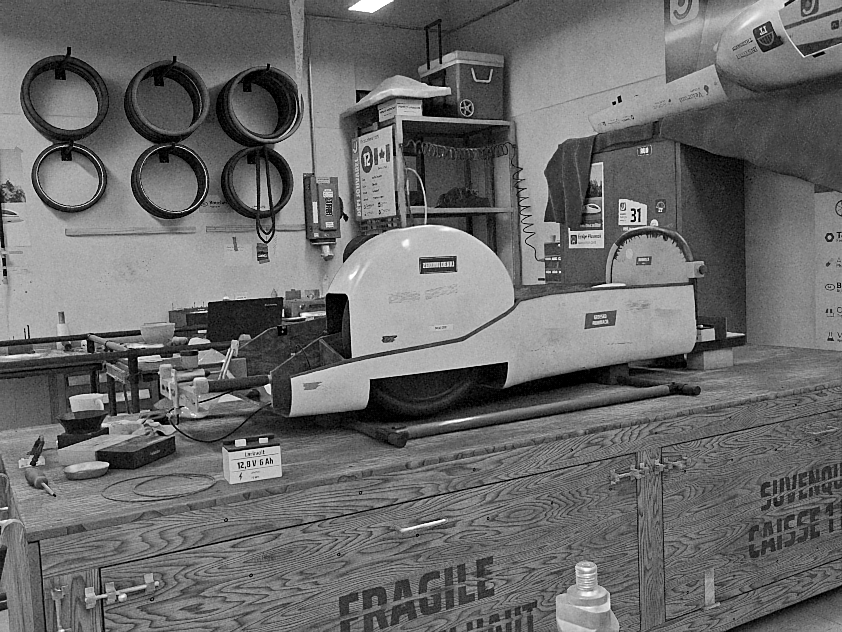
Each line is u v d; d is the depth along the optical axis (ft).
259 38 18.935
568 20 17.532
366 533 6.060
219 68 18.499
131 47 17.537
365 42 20.287
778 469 8.427
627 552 7.402
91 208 17.264
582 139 14.880
